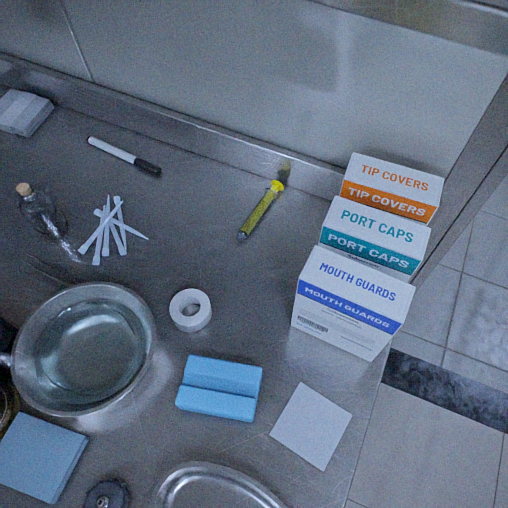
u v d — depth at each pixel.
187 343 0.577
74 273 0.618
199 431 0.527
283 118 0.612
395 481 1.271
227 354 0.573
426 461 1.301
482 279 1.604
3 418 0.506
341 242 0.515
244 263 0.638
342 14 0.458
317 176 0.661
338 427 0.535
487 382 1.423
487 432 1.349
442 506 1.247
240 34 0.526
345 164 0.641
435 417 1.362
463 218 0.635
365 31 0.464
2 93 0.777
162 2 0.531
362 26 0.461
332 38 0.485
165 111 0.681
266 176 0.710
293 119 0.607
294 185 0.701
